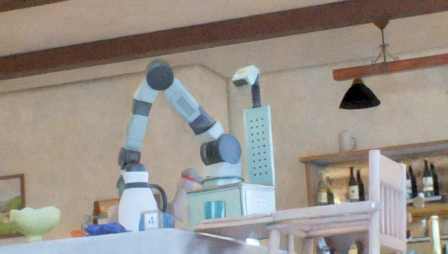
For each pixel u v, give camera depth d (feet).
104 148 34.410
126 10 28.578
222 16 29.570
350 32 31.752
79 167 34.581
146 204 13.470
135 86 34.374
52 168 34.860
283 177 34.795
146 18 29.319
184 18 29.526
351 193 33.537
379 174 12.335
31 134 35.245
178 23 29.912
